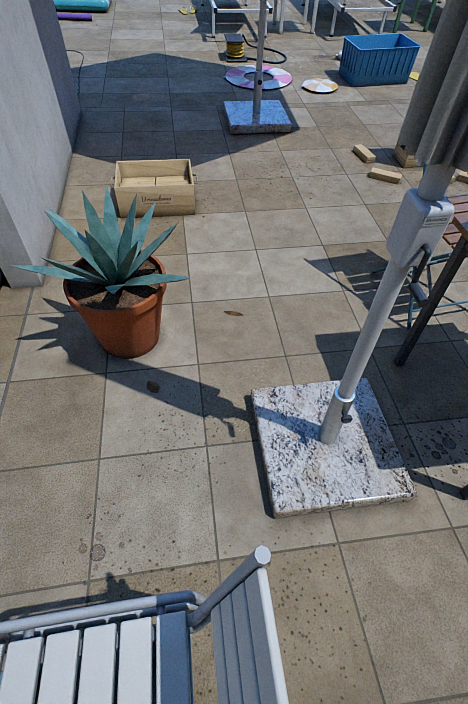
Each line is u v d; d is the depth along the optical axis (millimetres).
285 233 2481
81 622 850
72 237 1499
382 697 1125
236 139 3272
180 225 2502
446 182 748
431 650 1193
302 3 6010
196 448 1563
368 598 1267
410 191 799
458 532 1400
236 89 3944
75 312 2005
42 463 1510
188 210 2550
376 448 1510
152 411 1662
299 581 1289
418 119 677
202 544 1348
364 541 1370
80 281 1658
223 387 1747
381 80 4060
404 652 1188
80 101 3638
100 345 1876
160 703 684
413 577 1308
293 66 4398
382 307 988
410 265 855
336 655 1177
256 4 6014
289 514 1384
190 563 1312
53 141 2575
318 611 1241
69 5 5334
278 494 1389
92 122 3380
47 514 1397
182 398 1705
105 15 5383
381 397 1738
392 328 1998
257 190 2789
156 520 1392
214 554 1330
